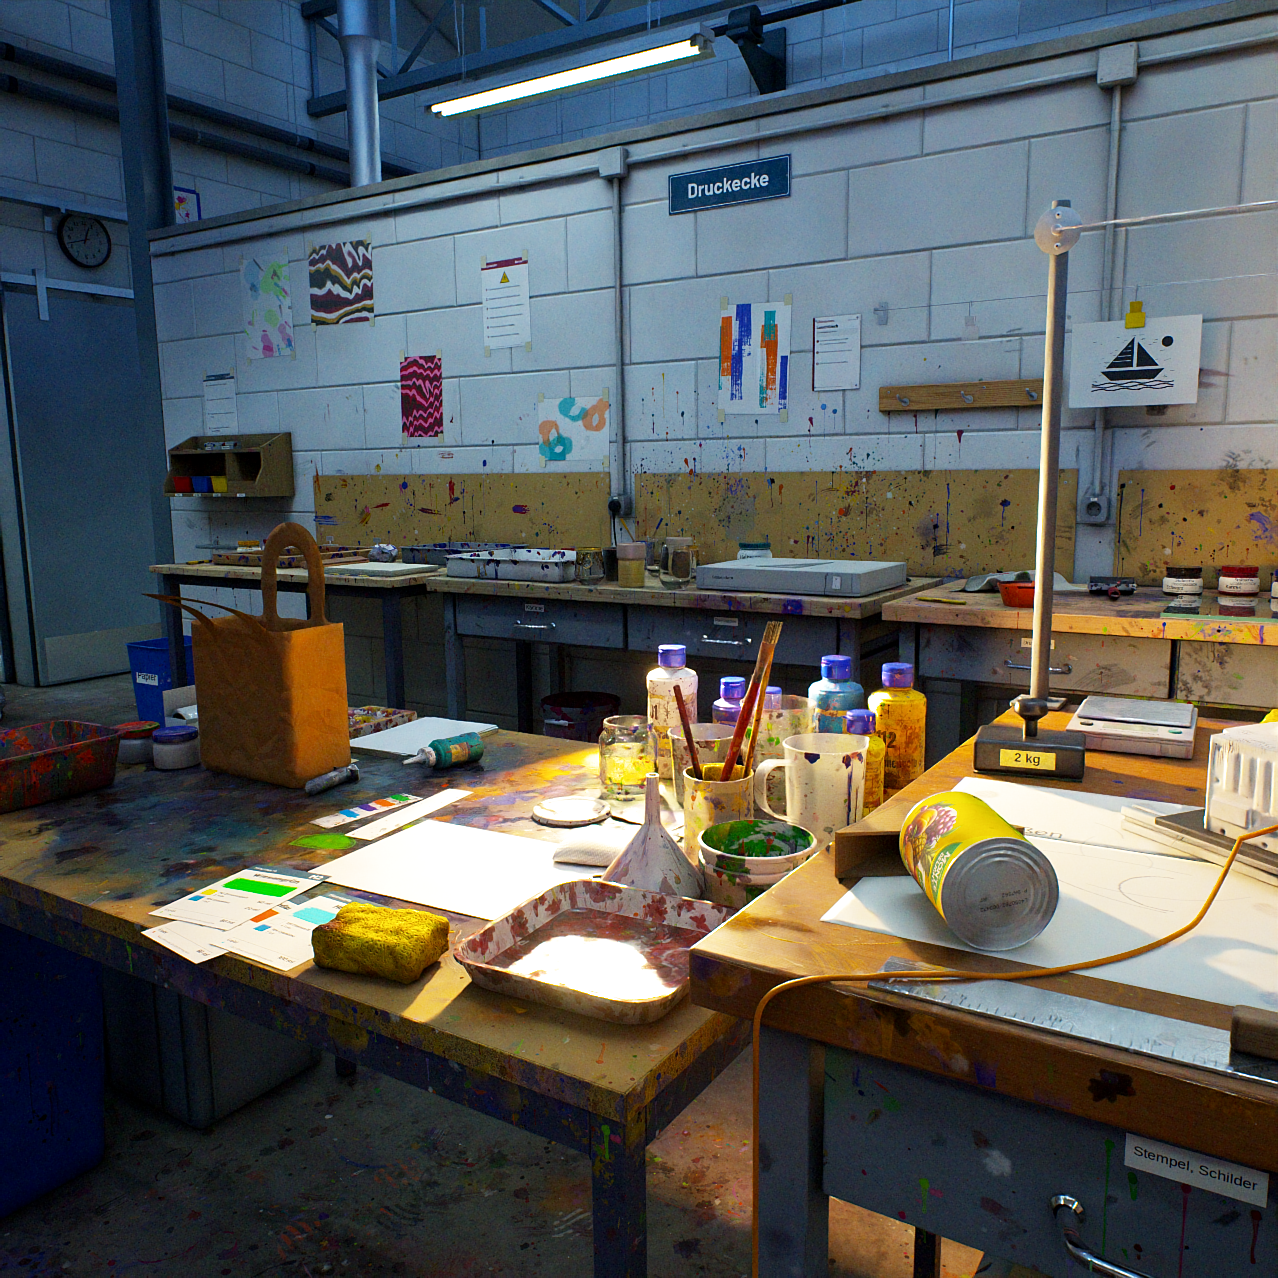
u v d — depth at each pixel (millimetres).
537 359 3789
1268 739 819
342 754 1555
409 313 4080
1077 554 2926
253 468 4579
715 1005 704
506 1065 813
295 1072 2138
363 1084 2108
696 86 7818
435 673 4260
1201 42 2615
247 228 4482
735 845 1104
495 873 1171
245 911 1078
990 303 2957
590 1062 798
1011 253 2910
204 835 1312
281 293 4425
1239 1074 550
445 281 3961
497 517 3977
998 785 1060
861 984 657
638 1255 796
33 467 5978
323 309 4310
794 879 826
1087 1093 582
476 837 1287
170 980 1048
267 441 4577
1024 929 697
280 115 7267
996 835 691
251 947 997
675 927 1019
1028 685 2446
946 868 693
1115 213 2765
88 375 6201
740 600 2760
